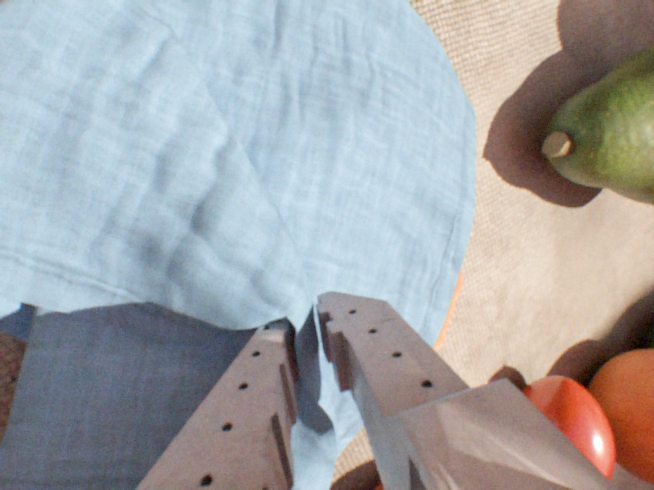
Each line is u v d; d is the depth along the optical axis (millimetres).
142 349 110
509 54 198
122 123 97
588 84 232
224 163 101
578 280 254
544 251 233
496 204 206
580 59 226
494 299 216
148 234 99
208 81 121
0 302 112
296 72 129
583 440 194
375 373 76
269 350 89
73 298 105
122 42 99
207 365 113
